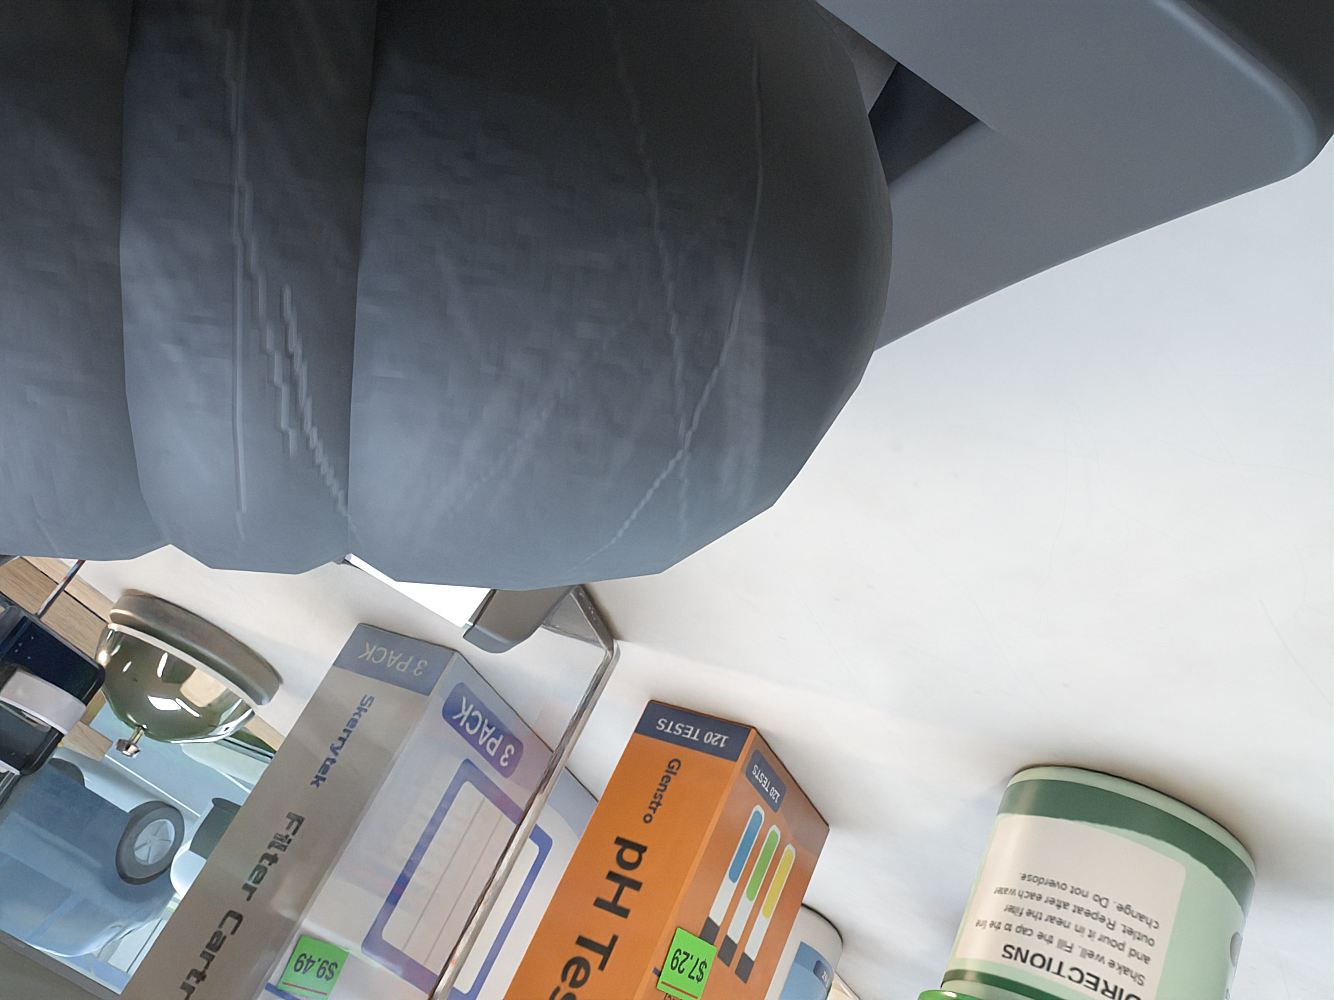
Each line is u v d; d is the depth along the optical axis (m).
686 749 0.376
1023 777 0.302
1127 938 0.268
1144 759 0.275
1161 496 0.198
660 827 0.364
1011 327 0.181
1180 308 0.165
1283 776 0.255
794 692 0.335
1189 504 0.197
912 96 0.111
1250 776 0.261
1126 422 0.188
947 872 0.401
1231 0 0.060
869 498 0.237
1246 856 0.285
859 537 0.250
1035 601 0.241
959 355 0.191
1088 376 0.183
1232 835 0.284
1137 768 0.280
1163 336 0.170
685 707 0.385
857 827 0.406
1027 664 0.263
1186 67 0.063
